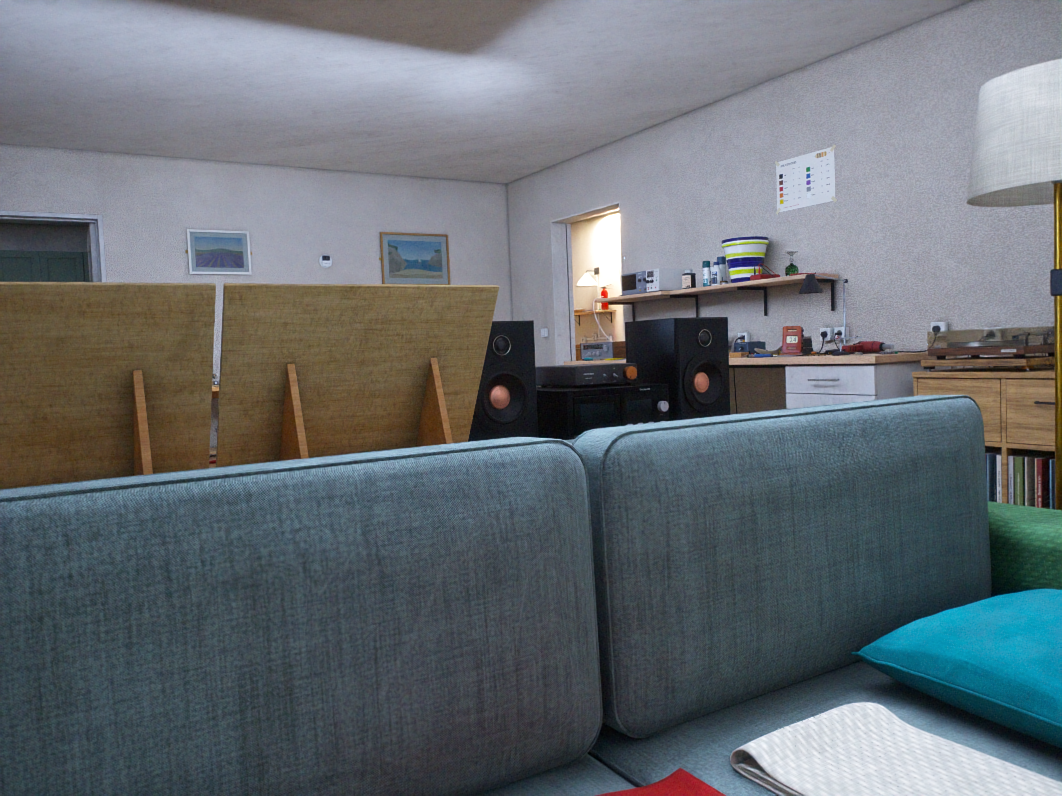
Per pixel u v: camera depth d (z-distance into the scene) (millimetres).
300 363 1293
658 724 1074
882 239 4394
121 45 4023
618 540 1046
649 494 1057
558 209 7001
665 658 1062
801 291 4320
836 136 4598
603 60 4508
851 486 1242
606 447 1051
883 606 1281
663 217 5871
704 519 1089
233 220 6462
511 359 1605
